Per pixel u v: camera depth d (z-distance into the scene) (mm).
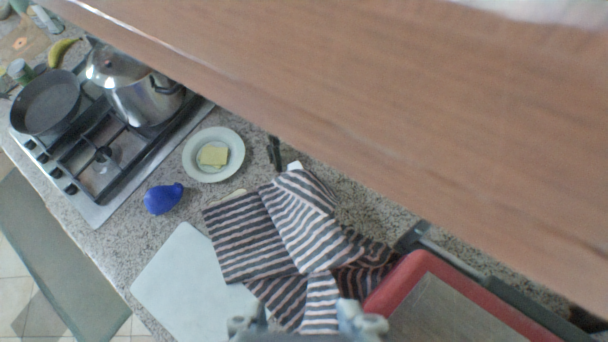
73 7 274
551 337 404
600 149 74
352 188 672
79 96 945
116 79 710
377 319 153
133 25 211
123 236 783
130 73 702
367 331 147
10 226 2083
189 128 867
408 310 457
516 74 75
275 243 658
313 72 123
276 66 136
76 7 268
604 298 107
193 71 201
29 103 1046
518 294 447
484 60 77
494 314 428
